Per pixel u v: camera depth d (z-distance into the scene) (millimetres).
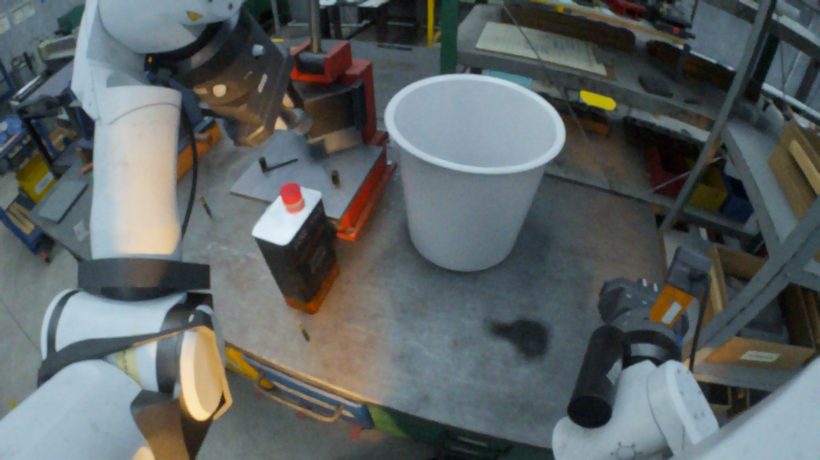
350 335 619
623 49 835
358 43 1421
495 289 672
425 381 565
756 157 484
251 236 762
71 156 1365
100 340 176
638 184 899
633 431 216
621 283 392
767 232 390
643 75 704
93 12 173
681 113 662
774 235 370
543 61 738
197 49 241
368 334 620
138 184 200
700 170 650
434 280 688
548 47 795
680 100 674
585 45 826
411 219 675
